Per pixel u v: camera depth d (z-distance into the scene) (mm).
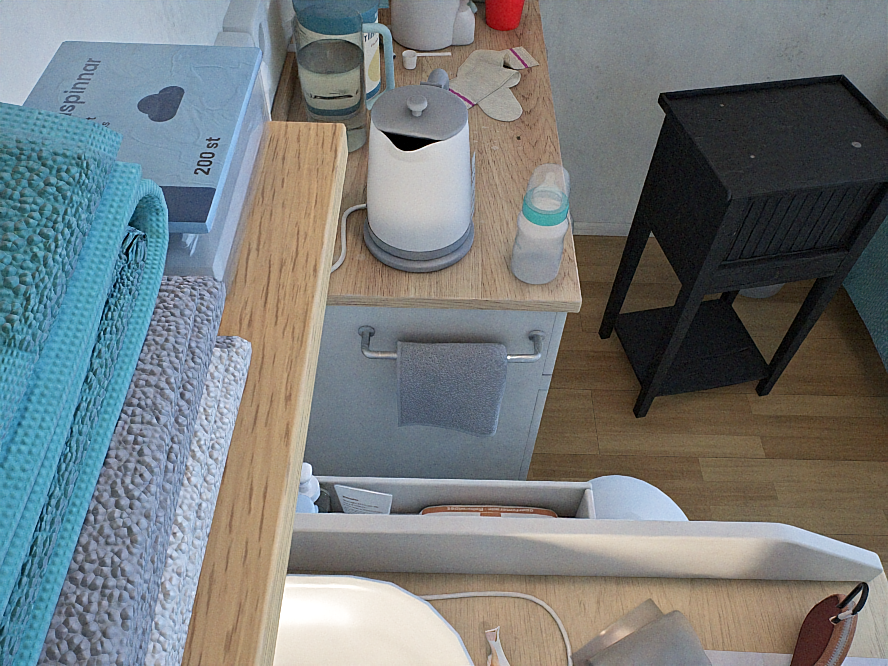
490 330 1025
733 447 1856
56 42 500
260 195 299
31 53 470
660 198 1594
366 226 1022
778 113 1468
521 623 685
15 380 134
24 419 139
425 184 887
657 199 1608
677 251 1555
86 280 159
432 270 988
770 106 1483
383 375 1111
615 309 1960
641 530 645
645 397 1826
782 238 1482
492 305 974
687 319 1596
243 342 238
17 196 153
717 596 707
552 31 1808
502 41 1370
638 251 1786
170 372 186
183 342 194
